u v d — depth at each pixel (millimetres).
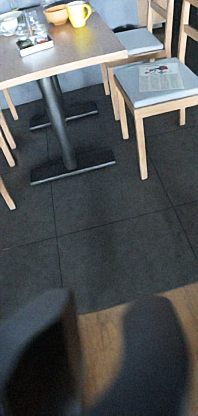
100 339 418
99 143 1955
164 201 1544
